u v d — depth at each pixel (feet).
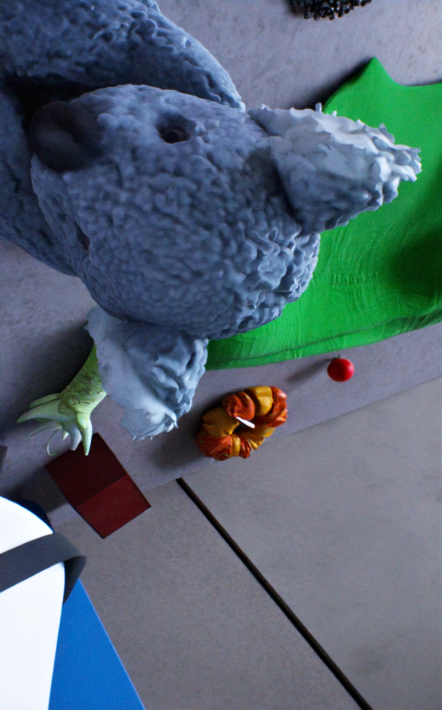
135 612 1.752
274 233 0.663
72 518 1.938
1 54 0.823
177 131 0.676
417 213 1.803
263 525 2.066
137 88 0.713
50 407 1.476
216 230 0.644
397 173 0.652
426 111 1.576
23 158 0.882
